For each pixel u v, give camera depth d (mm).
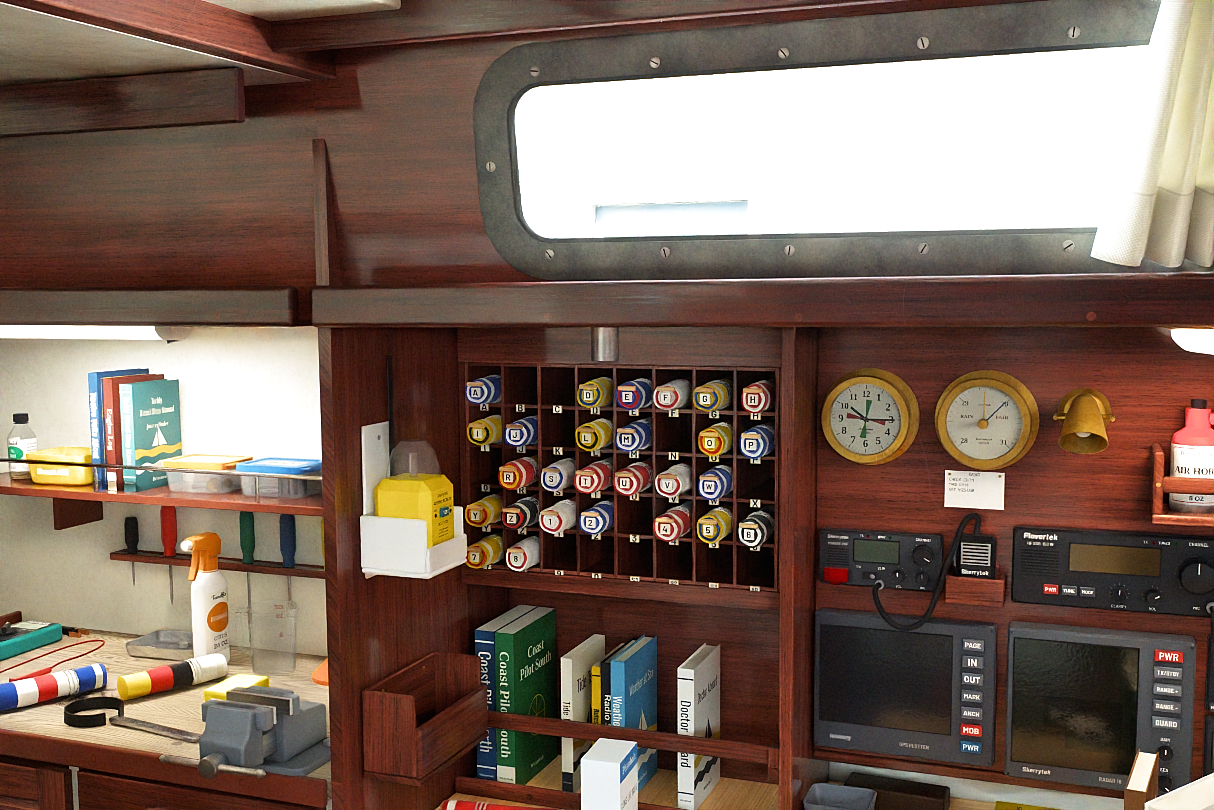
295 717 1854
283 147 1731
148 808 1895
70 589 2624
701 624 2153
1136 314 1314
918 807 1997
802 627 1914
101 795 1961
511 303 1569
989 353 1865
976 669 1886
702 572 1996
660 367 1951
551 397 2068
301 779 1805
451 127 1634
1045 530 1837
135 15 1324
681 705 2009
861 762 1988
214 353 2436
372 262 1729
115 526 2565
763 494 1959
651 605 2183
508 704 2095
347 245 1736
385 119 1665
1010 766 1867
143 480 2374
